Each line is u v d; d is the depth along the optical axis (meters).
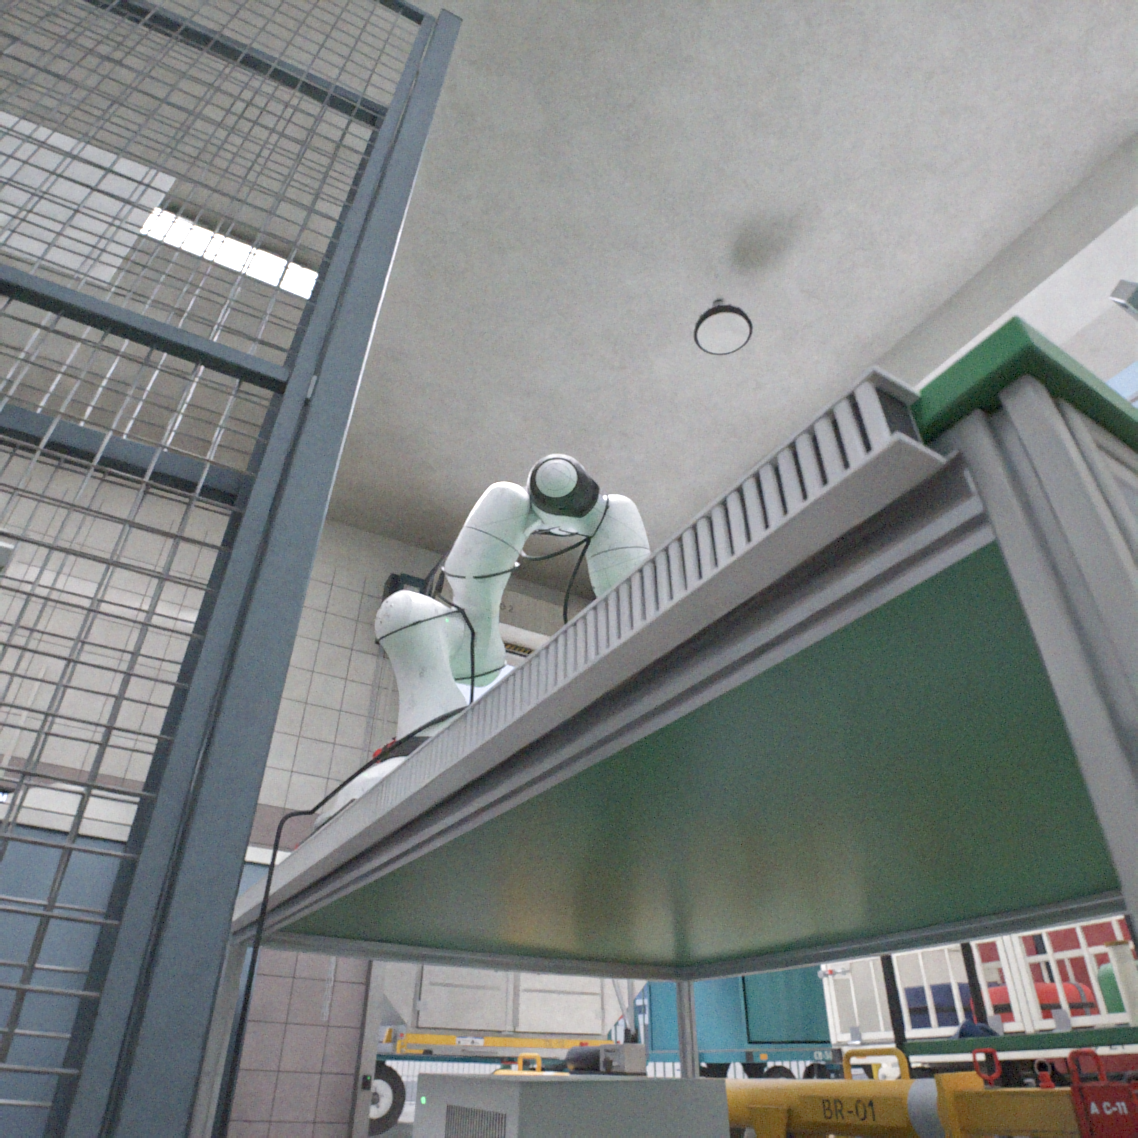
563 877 1.080
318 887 1.034
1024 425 0.288
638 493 4.649
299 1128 3.161
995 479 0.293
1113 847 0.215
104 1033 0.491
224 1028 1.487
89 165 1.073
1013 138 2.801
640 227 3.180
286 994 3.418
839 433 0.328
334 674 4.378
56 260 0.981
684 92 2.713
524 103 2.755
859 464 0.306
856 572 0.348
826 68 2.624
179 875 0.556
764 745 0.635
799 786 0.727
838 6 2.453
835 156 2.897
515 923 1.446
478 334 3.663
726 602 0.393
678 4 2.467
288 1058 3.284
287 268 0.979
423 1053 4.603
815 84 2.673
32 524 3.916
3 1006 1.446
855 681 0.531
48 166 1.059
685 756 0.657
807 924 1.451
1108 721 0.229
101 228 1.046
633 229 3.188
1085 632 0.251
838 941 1.669
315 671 4.328
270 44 2.570
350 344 0.934
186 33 1.353
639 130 2.835
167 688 3.861
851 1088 1.749
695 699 0.466
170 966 0.522
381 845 0.838
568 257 3.306
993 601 0.441
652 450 4.331
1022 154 2.852
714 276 3.374
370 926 1.530
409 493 4.673
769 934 1.560
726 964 1.956
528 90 2.715
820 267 3.320
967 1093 1.510
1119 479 0.292
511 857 0.980
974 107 2.712
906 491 0.317
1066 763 0.680
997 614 0.453
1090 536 0.251
